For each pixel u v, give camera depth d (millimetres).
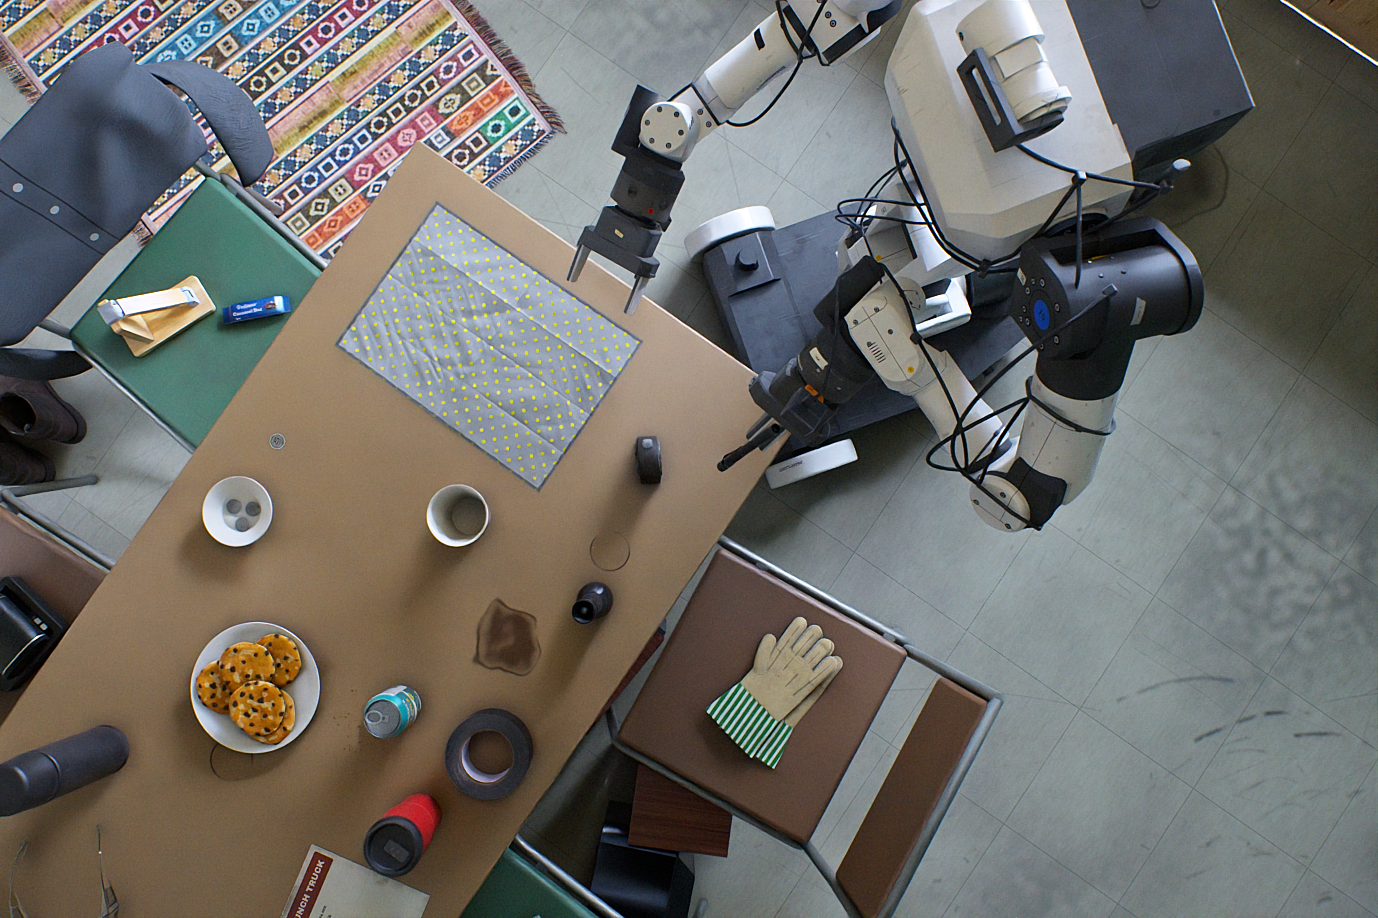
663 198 1485
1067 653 2408
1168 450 2433
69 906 1654
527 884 1940
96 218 1829
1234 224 2462
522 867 1944
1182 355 2445
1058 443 1167
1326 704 2402
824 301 1330
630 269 1520
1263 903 2378
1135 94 1036
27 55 2483
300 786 1664
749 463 1691
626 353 1700
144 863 1658
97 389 2442
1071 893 2379
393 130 2473
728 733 1929
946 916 2377
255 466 1691
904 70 1106
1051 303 1052
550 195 2466
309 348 1702
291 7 2489
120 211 1857
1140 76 1035
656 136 1431
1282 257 2458
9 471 2270
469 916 1937
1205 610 2414
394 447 1693
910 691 2404
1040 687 2404
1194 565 2419
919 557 2420
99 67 1655
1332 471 2431
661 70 2482
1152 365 2444
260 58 2482
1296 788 2392
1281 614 2413
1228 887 2380
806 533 2424
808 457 2234
